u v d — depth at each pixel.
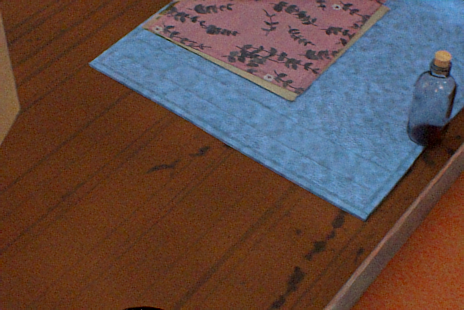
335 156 0.867
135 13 1.036
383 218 0.818
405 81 0.945
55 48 0.991
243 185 0.847
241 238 0.802
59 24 1.021
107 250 0.792
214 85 0.941
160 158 0.872
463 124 0.905
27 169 0.862
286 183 0.848
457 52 0.978
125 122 0.908
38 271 0.776
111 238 0.802
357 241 0.799
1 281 0.769
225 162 0.868
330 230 0.808
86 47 0.992
